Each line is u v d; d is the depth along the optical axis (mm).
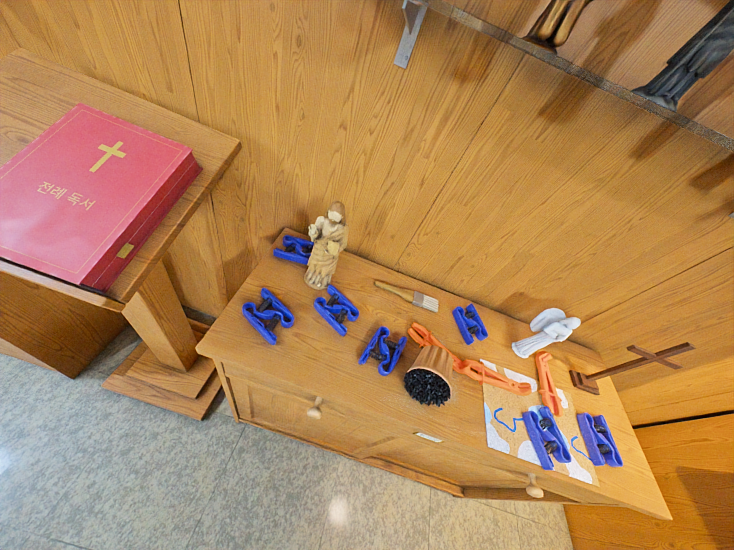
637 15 365
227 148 533
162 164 439
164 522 901
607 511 1153
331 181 658
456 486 1150
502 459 555
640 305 708
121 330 1210
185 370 1114
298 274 689
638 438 1146
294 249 740
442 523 1131
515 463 554
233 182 731
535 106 461
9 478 862
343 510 1059
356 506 1079
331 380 545
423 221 678
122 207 401
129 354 1171
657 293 670
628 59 396
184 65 546
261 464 1072
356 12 428
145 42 532
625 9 364
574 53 405
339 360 577
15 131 458
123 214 398
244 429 1126
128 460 967
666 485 1016
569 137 481
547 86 438
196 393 1093
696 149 452
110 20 519
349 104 526
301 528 991
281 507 1010
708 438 962
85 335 1036
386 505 1111
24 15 550
